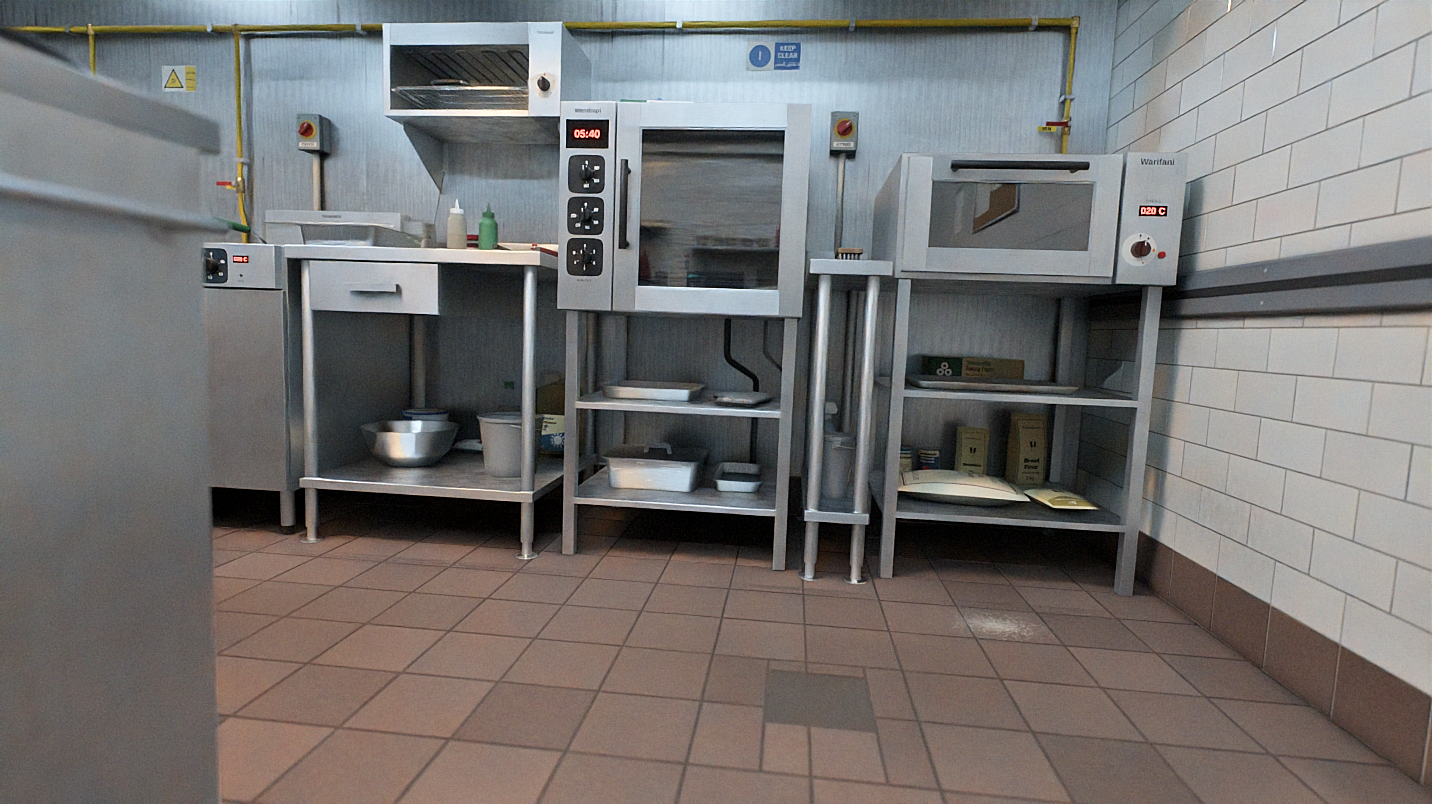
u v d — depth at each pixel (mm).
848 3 2571
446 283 2121
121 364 665
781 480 2088
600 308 2048
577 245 2038
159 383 706
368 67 2791
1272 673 1540
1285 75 1592
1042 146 2544
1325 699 1388
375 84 2794
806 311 2690
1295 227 1536
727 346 2517
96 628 653
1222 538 1738
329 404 2384
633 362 2782
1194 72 1969
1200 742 1278
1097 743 1262
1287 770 1206
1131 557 1997
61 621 621
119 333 662
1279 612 1528
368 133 2816
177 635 742
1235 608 1675
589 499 2158
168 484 722
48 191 538
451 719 1260
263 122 2860
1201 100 1923
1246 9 1746
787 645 1610
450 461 2534
